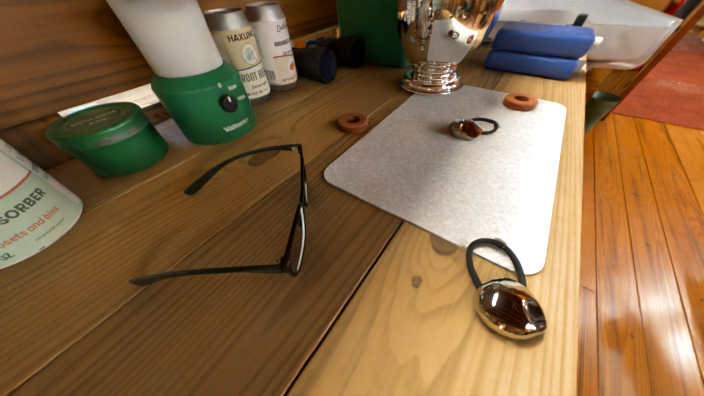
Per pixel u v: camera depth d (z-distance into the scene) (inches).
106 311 6.29
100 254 7.55
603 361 28.65
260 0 15.50
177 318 6.11
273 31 13.59
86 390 5.12
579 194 8.71
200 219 8.45
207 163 10.80
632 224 42.55
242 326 5.92
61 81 10.21
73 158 12.07
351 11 17.97
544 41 15.35
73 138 8.56
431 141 11.30
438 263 6.96
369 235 7.73
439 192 8.87
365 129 12.36
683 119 66.75
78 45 10.16
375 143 11.33
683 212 44.08
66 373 5.35
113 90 11.66
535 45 15.72
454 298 6.24
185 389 5.08
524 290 5.77
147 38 8.58
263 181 9.80
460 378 5.06
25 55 9.20
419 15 11.48
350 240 7.62
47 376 5.32
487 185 9.06
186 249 7.58
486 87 15.82
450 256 7.10
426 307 6.10
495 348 5.42
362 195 8.89
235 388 5.07
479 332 5.66
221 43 12.11
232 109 10.96
